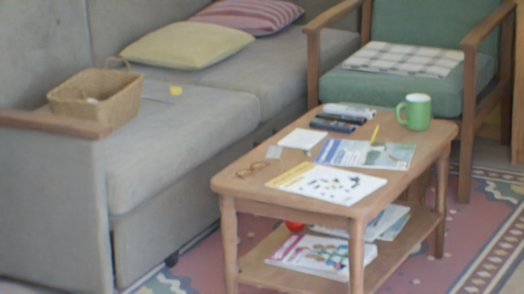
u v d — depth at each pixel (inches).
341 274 142.15
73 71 177.63
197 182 161.20
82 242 145.77
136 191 147.09
